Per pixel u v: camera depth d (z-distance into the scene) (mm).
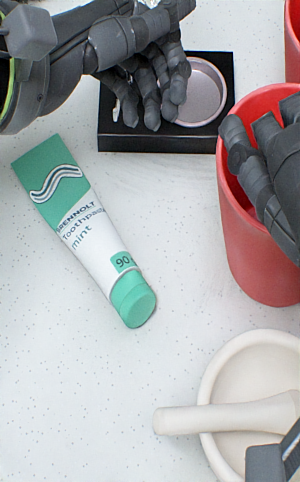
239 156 509
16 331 694
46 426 660
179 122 763
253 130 521
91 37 600
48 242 729
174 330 695
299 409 627
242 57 819
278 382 655
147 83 673
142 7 638
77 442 654
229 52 800
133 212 743
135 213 743
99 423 661
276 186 477
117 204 746
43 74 573
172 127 762
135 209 744
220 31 833
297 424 426
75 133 779
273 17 841
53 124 783
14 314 700
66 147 769
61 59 585
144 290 676
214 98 785
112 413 665
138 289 675
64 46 588
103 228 707
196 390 673
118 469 646
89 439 655
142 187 754
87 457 649
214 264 722
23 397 669
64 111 789
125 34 608
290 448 421
